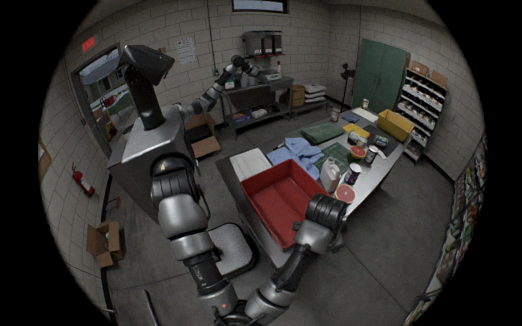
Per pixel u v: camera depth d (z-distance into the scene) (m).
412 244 1.069
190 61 2.022
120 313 0.503
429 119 1.603
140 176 0.334
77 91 1.073
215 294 0.208
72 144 1.070
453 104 1.151
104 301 0.507
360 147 0.996
